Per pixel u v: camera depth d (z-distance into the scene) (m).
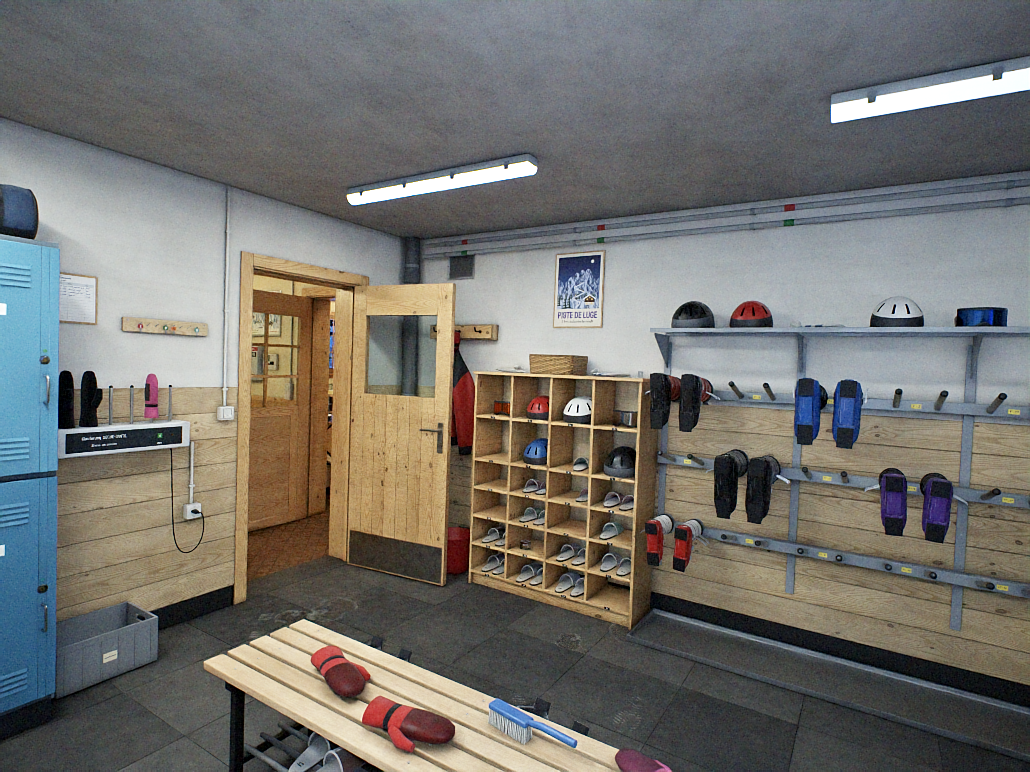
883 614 2.863
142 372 2.900
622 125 2.243
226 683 1.857
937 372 2.741
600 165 2.693
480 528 3.906
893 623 2.841
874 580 2.882
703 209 3.321
